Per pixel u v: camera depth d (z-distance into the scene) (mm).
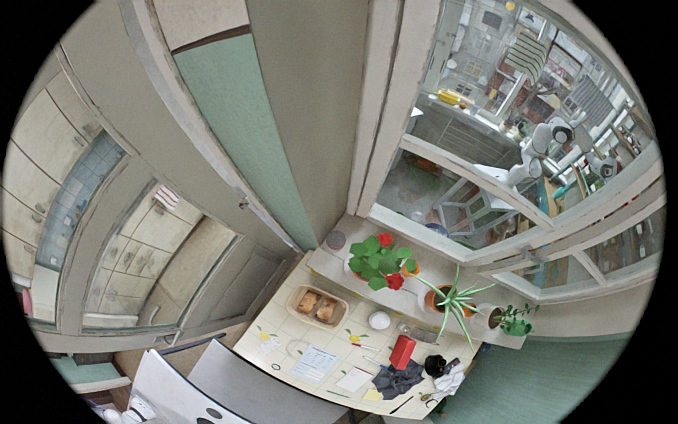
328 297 754
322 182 393
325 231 689
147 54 352
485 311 526
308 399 771
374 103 302
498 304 587
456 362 533
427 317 600
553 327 321
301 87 172
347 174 528
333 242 659
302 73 158
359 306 736
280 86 148
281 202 445
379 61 220
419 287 664
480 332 532
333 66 188
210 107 210
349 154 445
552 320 358
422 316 603
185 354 998
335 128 302
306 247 1028
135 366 675
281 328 679
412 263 491
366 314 717
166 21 64
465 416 372
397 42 188
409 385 495
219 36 89
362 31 173
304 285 719
